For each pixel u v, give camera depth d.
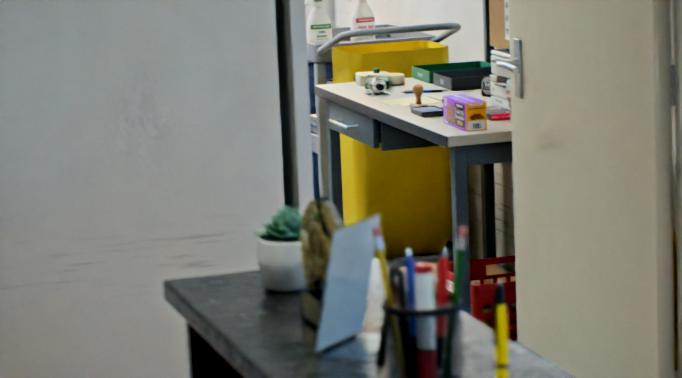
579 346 4.806
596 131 4.592
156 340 3.869
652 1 4.243
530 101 4.968
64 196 3.770
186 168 3.832
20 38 3.698
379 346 2.075
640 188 4.388
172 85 3.798
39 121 3.733
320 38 7.076
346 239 2.184
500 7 6.409
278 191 3.895
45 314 3.795
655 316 4.373
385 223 6.722
